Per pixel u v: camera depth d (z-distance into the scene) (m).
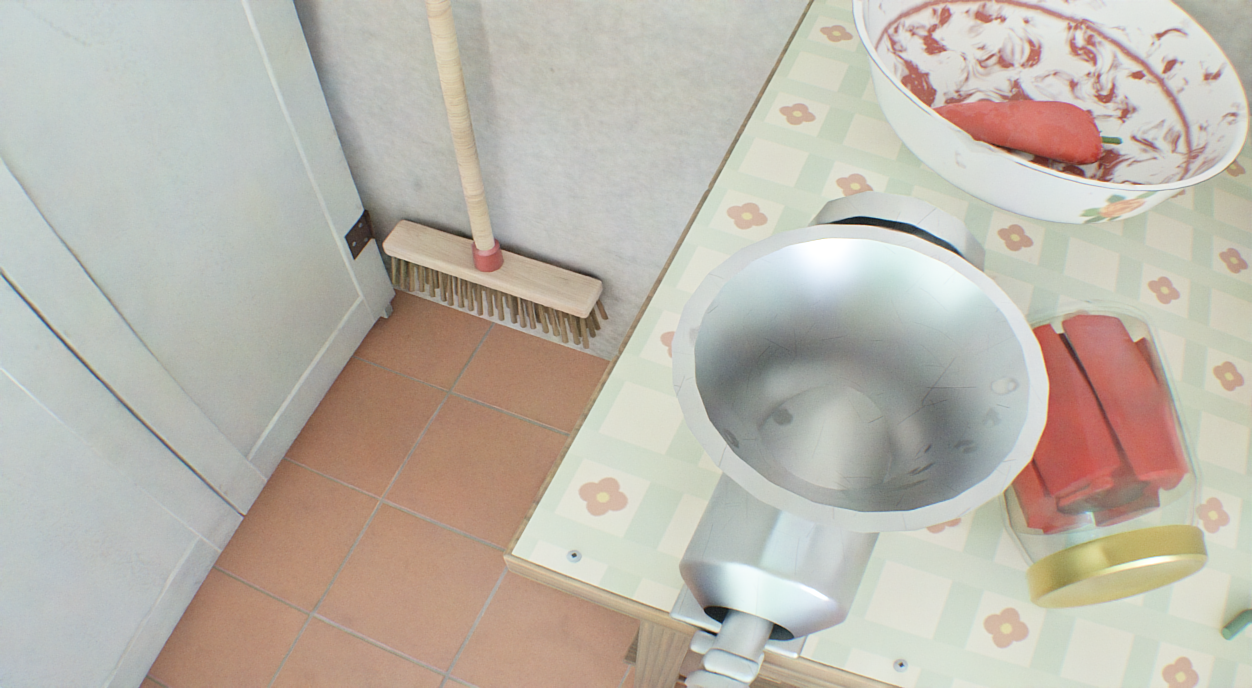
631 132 0.946
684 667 0.439
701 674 0.289
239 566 1.219
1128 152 0.545
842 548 0.296
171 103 0.799
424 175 1.163
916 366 0.297
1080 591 0.368
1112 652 0.389
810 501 0.239
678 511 0.439
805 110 0.586
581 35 0.852
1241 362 0.478
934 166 0.496
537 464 1.309
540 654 1.156
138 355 0.879
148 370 0.903
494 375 1.389
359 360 1.405
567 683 1.134
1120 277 0.512
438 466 1.307
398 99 1.046
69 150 0.700
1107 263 0.518
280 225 1.054
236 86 0.878
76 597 0.897
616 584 0.419
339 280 1.234
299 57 0.945
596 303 1.210
